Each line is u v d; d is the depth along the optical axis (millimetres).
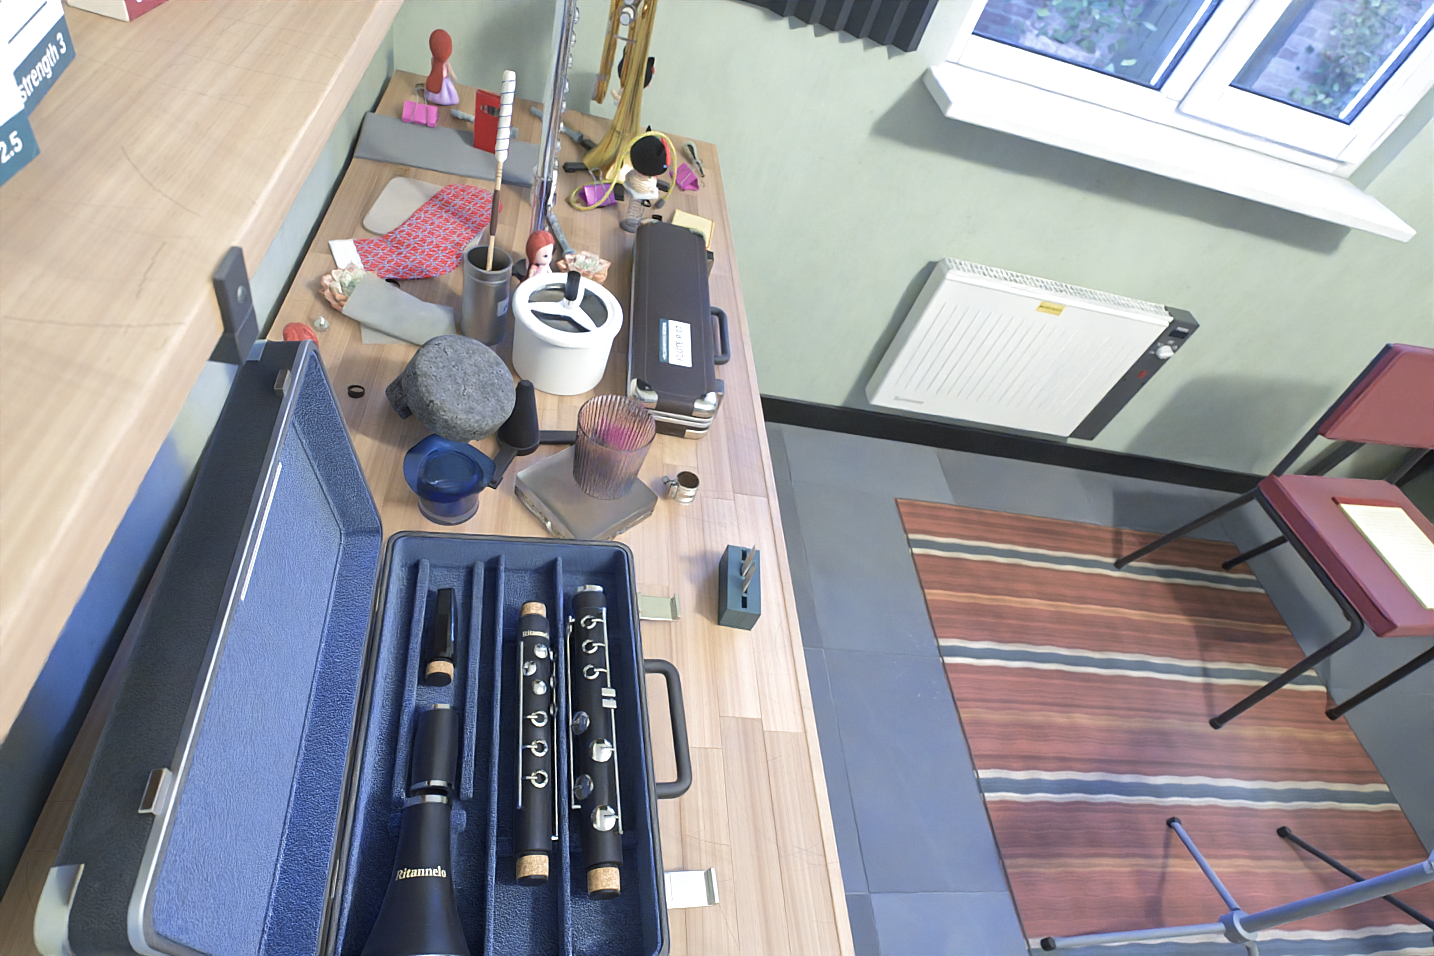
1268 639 2119
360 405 833
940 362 1922
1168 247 1809
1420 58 1537
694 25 1383
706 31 1392
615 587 754
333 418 560
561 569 723
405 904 486
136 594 660
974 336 1862
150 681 346
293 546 546
